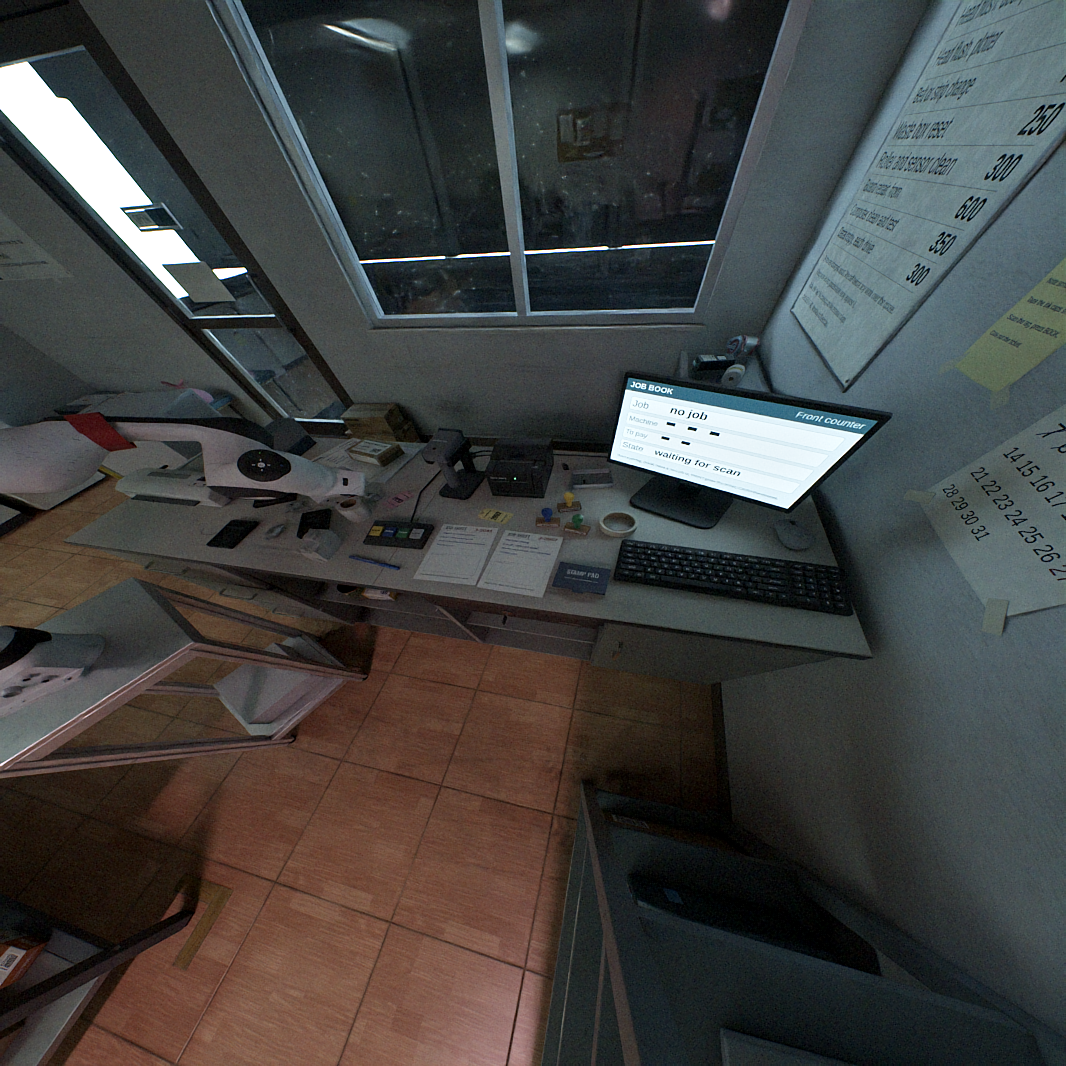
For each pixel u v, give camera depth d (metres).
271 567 0.816
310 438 1.164
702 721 1.256
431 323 1.835
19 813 1.216
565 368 1.905
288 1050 0.841
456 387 2.160
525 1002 0.864
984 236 0.576
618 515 0.836
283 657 1.028
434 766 1.221
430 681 1.427
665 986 0.356
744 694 1.078
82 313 2.163
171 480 0.981
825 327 1.009
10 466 0.434
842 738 0.667
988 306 0.546
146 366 2.493
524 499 0.915
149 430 0.520
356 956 0.935
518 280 1.574
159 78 1.187
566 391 2.040
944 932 0.445
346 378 2.255
